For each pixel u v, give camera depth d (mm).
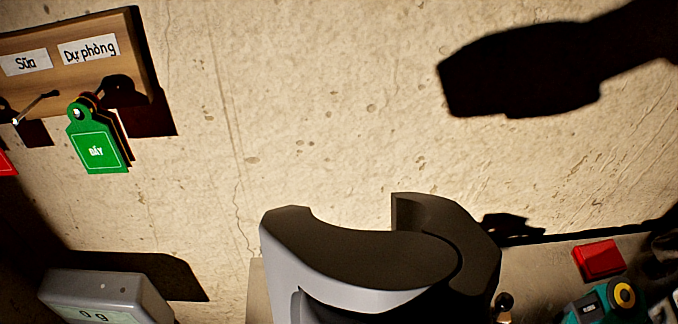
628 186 541
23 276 632
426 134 437
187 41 326
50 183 446
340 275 117
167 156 432
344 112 406
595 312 470
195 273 641
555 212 576
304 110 400
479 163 478
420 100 400
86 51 297
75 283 511
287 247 138
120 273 534
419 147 451
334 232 148
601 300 486
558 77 381
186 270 633
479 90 393
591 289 499
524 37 344
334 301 117
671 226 667
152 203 494
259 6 309
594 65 368
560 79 383
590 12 318
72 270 527
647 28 326
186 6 299
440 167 479
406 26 334
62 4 270
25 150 395
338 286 114
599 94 399
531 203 552
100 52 301
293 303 146
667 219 641
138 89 339
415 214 183
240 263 621
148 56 331
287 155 447
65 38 282
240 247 585
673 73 370
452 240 135
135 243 565
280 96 384
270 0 306
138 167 441
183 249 583
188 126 402
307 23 326
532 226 600
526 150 465
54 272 518
